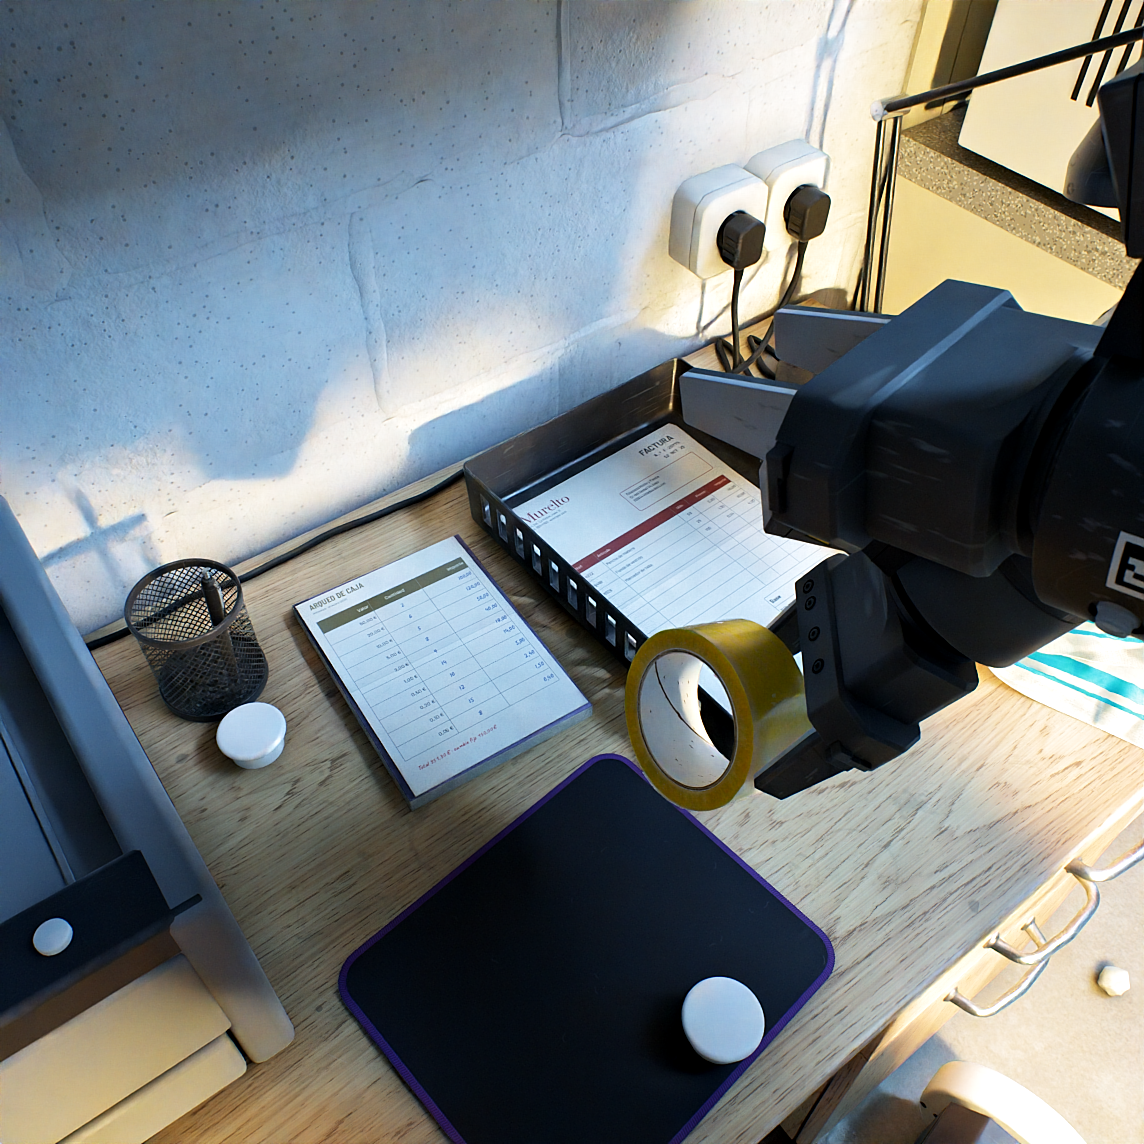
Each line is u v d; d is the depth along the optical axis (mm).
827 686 509
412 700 794
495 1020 648
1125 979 1378
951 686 489
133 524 820
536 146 833
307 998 659
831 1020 653
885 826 744
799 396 323
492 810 749
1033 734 797
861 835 739
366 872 716
